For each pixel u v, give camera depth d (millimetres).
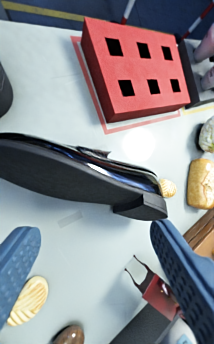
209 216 341
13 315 155
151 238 80
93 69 210
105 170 143
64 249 196
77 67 214
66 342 174
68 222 200
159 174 289
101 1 1125
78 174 121
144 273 261
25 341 171
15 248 54
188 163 335
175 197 309
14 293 51
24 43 182
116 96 202
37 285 169
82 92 217
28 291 163
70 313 197
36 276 178
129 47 216
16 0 847
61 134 200
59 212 195
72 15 1006
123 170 168
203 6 1851
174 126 316
